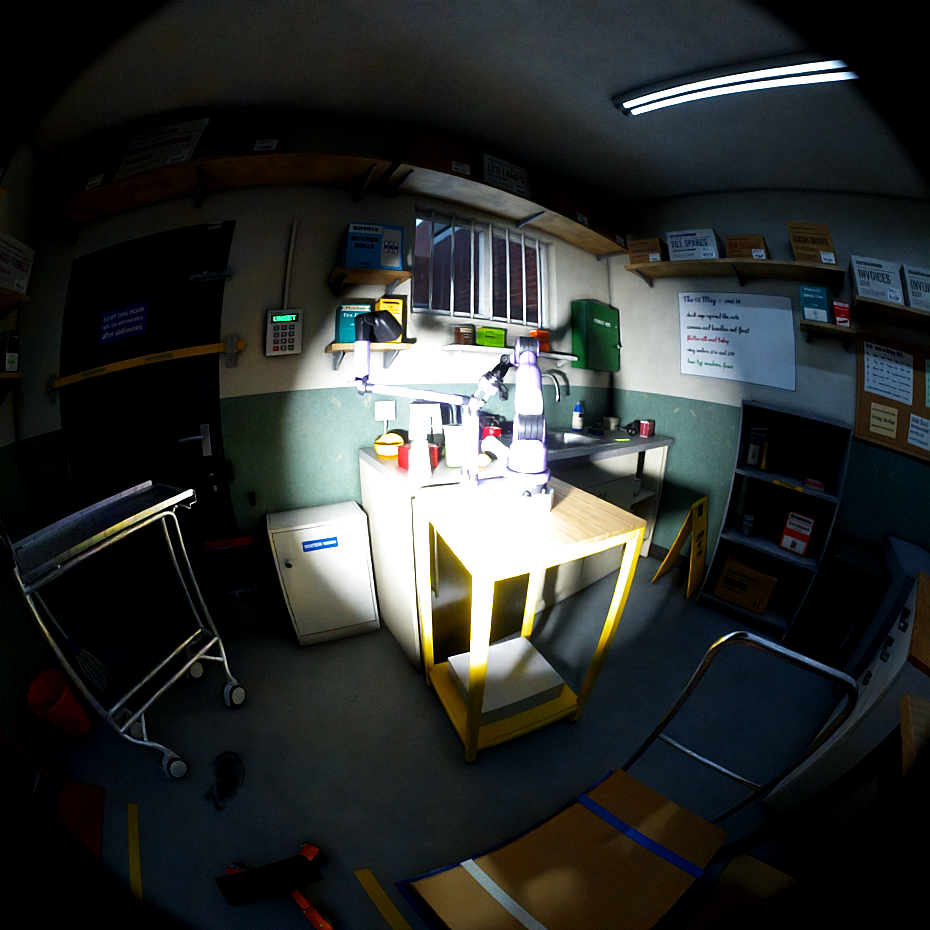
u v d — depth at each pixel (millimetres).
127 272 748
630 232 1954
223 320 1118
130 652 889
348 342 1293
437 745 925
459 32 409
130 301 811
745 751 523
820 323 837
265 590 1452
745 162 734
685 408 1939
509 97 877
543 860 254
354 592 1499
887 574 431
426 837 501
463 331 1629
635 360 2232
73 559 409
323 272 1299
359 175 1123
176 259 891
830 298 790
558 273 1982
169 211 763
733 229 1232
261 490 1375
